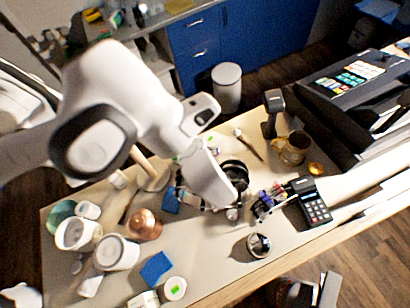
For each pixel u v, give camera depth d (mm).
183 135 306
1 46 1732
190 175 313
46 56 1845
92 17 1595
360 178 762
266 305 1346
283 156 819
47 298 733
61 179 2059
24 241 1810
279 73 2280
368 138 638
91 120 238
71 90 240
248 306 1358
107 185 911
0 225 1921
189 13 1496
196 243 743
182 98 2180
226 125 965
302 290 863
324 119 776
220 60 1972
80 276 751
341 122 708
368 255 1388
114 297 702
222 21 1674
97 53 230
